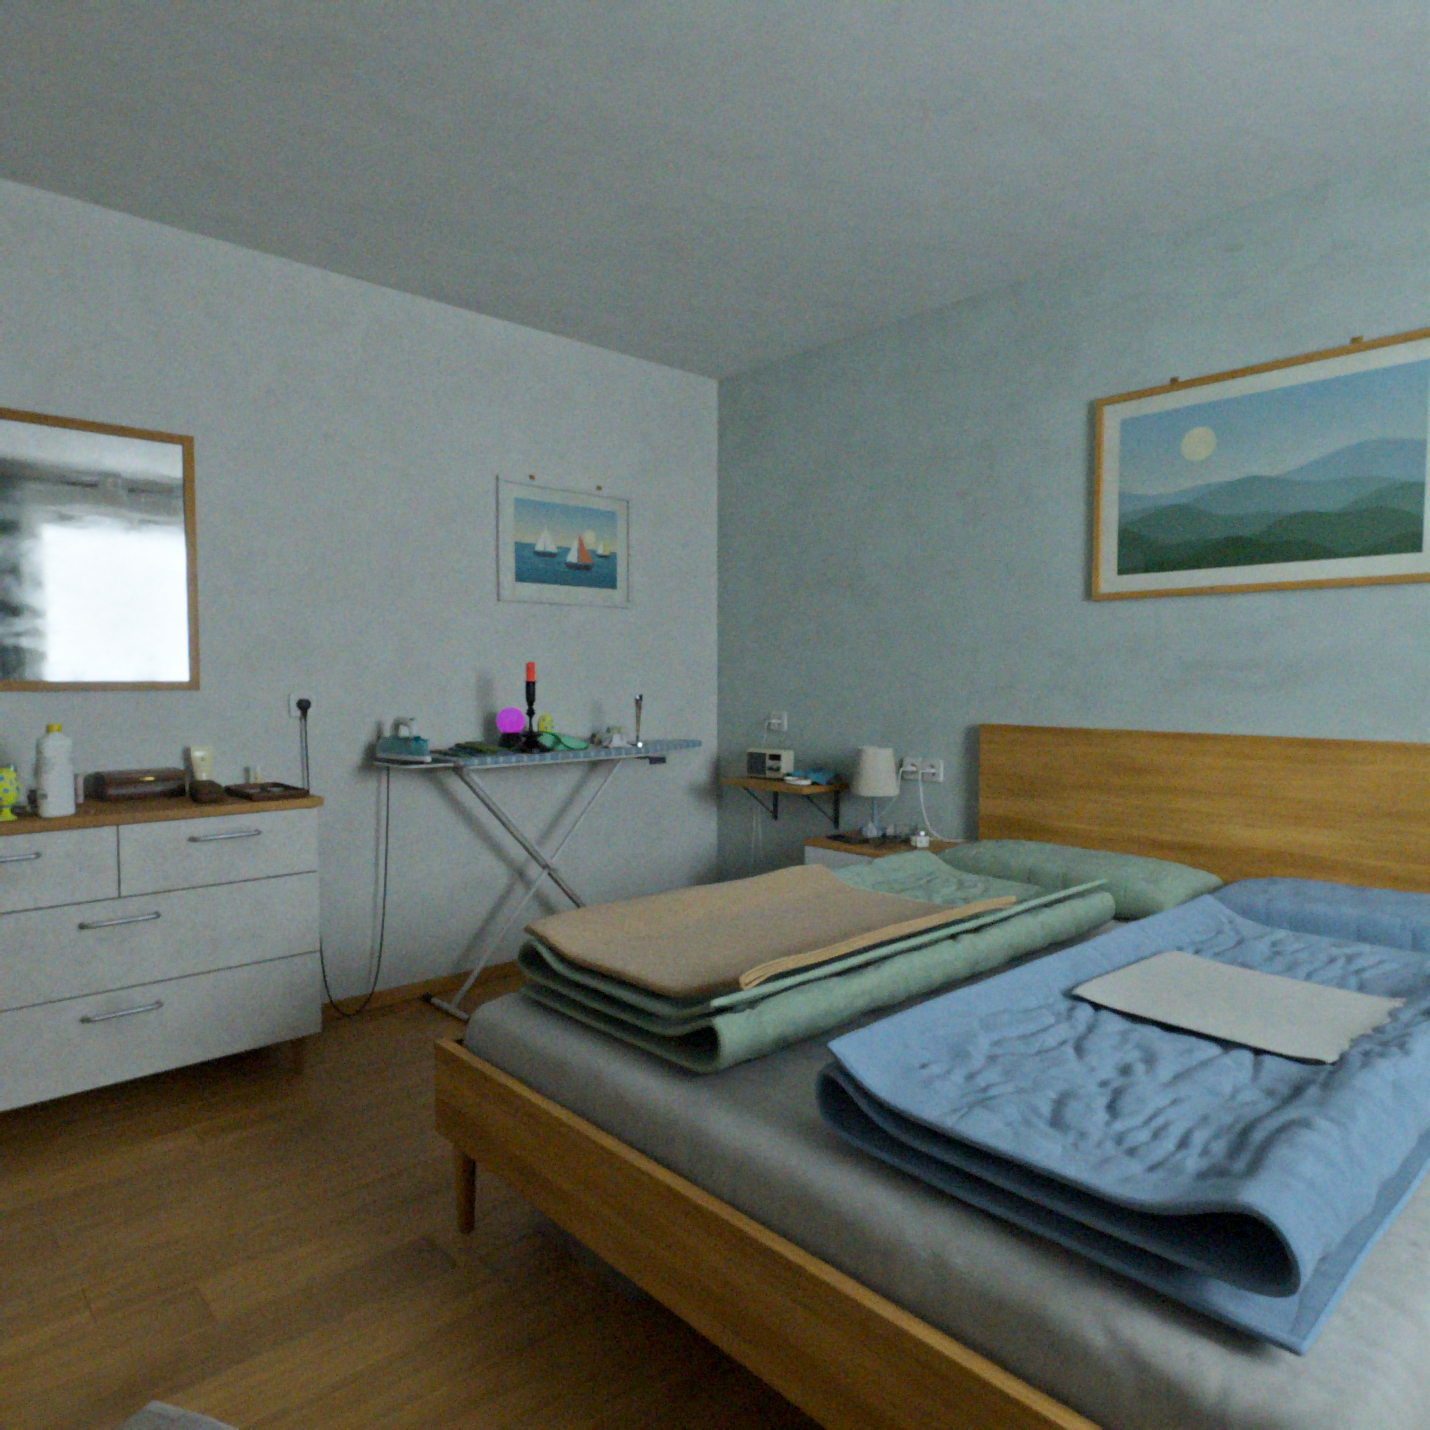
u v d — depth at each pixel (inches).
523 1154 67.67
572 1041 68.20
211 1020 100.67
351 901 127.56
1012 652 127.78
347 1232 78.04
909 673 140.11
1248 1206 36.75
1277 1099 49.64
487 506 138.96
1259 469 104.83
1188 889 99.70
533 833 146.15
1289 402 102.49
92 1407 59.52
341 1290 70.72
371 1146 92.20
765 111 87.77
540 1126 65.88
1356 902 87.18
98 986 93.69
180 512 111.83
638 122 89.53
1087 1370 38.74
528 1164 67.21
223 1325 66.95
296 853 105.91
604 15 75.02
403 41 78.15
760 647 162.42
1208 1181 40.40
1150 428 113.27
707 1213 53.26
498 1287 71.06
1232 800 106.57
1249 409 105.38
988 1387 40.32
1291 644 103.37
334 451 123.96
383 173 98.74
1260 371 103.99
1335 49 79.12
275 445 119.07
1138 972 68.25
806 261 119.61
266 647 119.20
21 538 101.79
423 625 133.00
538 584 144.82
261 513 118.25
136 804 100.99
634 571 157.36
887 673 143.03
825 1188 49.66
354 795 127.32
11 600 101.40
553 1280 71.88
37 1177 86.59
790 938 75.94
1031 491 125.05
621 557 155.09
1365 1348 37.09
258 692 118.75
